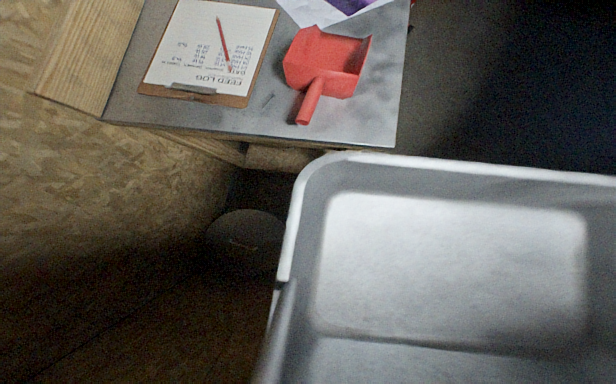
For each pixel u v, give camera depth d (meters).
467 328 0.168
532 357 0.161
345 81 0.314
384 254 0.178
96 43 0.334
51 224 0.345
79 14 0.306
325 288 0.173
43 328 0.360
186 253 0.765
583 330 0.167
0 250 0.292
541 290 0.174
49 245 0.348
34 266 0.333
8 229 0.297
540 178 0.119
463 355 0.158
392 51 0.387
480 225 0.183
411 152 1.284
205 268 0.905
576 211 0.177
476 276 0.175
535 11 1.467
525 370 0.150
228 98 0.366
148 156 0.518
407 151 1.285
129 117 0.362
